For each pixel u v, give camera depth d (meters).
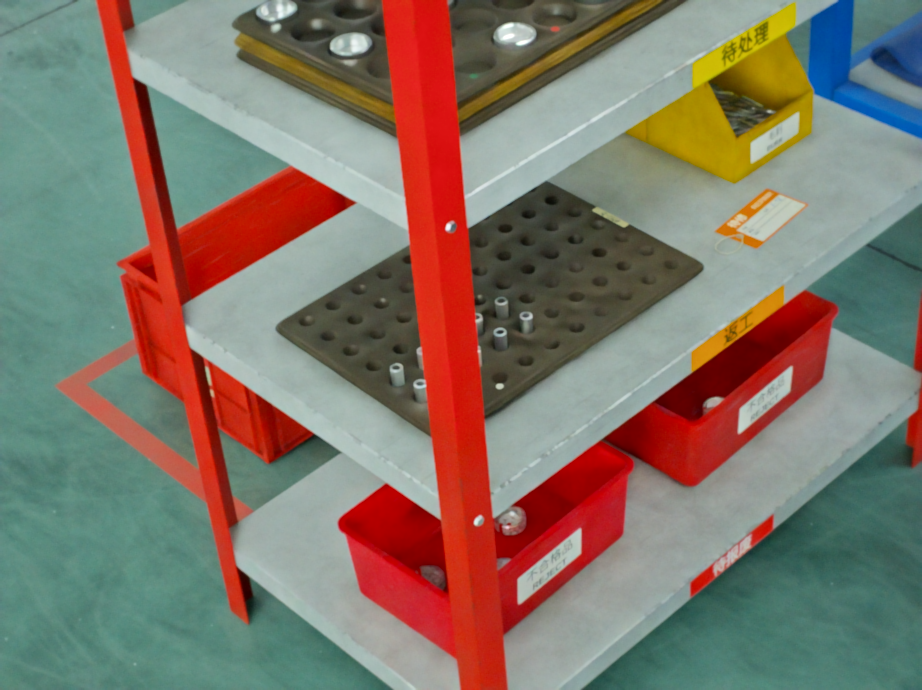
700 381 2.508
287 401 2.004
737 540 2.276
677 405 2.473
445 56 1.525
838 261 2.155
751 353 2.546
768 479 2.355
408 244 2.194
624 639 2.176
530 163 1.669
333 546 2.319
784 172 2.254
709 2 1.864
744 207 2.202
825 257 2.129
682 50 1.794
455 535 1.861
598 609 2.203
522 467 1.877
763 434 2.422
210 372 2.640
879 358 2.524
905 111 2.882
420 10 1.481
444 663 2.155
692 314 2.051
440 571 2.246
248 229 2.841
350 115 1.745
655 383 1.981
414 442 1.919
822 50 2.915
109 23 1.874
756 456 2.390
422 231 1.626
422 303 1.686
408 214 1.629
